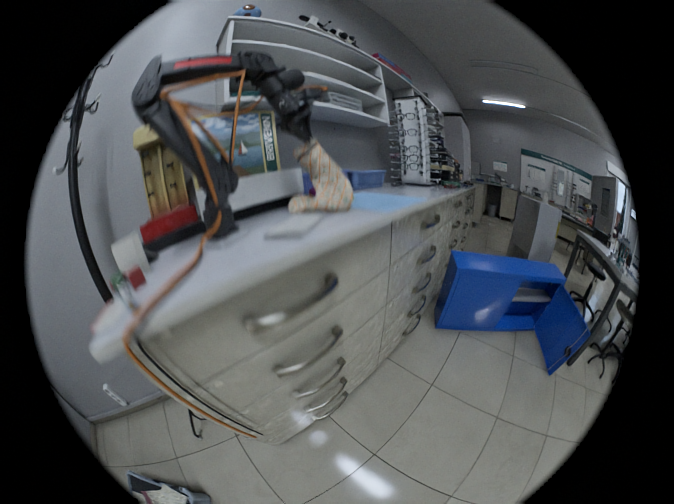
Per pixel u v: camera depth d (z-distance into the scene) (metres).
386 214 0.369
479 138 3.029
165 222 0.354
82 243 0.127
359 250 0.373
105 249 0.303
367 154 1.111
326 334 0.387
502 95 1.331
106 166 0.209
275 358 0.304
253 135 0.511
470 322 0.885
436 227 0.715
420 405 0.606
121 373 0.347
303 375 0.382
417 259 0.637
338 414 0.640
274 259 0.221
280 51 0.364
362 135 1.024
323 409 0.545
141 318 0.120
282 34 0.313
